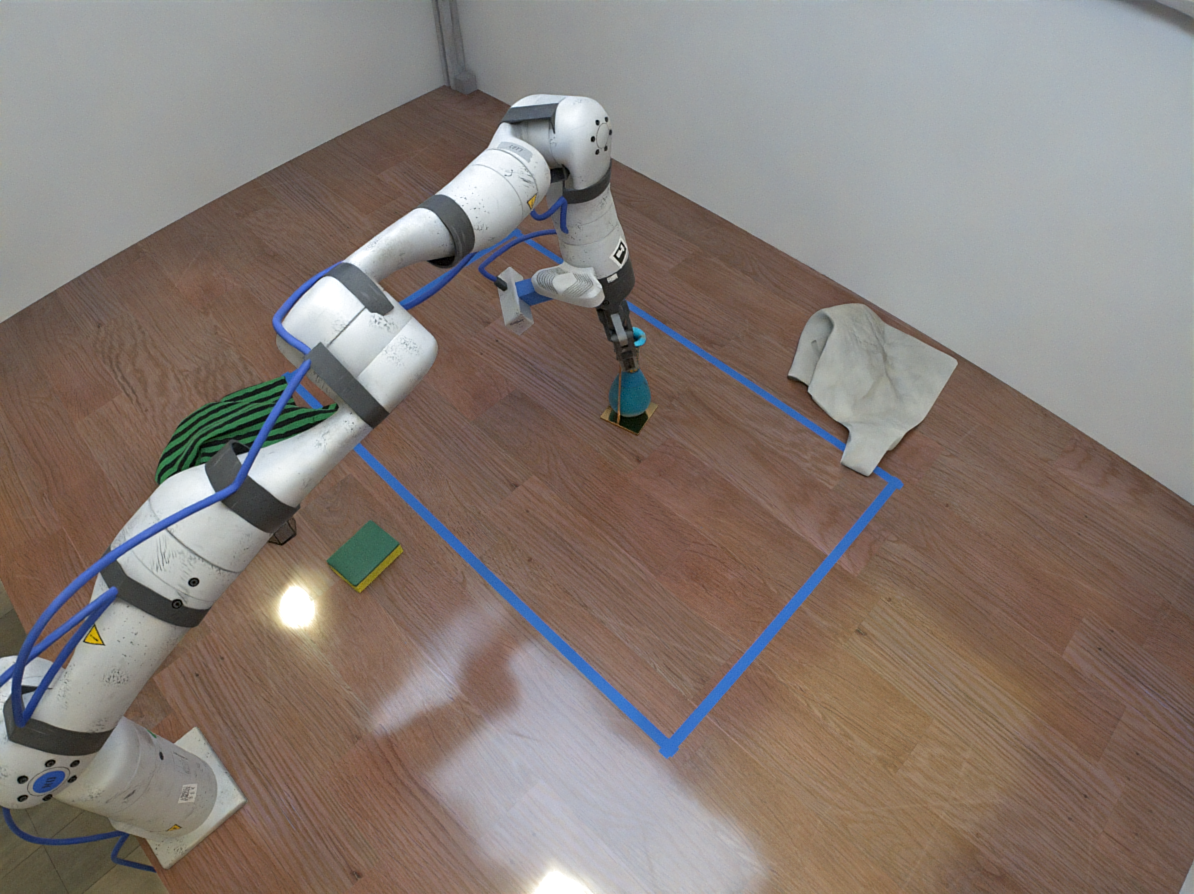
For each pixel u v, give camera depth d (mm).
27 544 966
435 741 818
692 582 932
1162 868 707
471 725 829
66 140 1149
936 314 1145
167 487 526
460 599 921
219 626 898
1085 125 810
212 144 1358
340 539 972
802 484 1016
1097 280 914
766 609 909
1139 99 745
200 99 1286
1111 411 1007
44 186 1165
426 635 893
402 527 982
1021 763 787
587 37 1321
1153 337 897
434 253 616
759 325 1197
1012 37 810
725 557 952
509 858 745
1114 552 943
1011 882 713
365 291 538
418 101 1636
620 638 889
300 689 852
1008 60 831
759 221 1304
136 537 455
